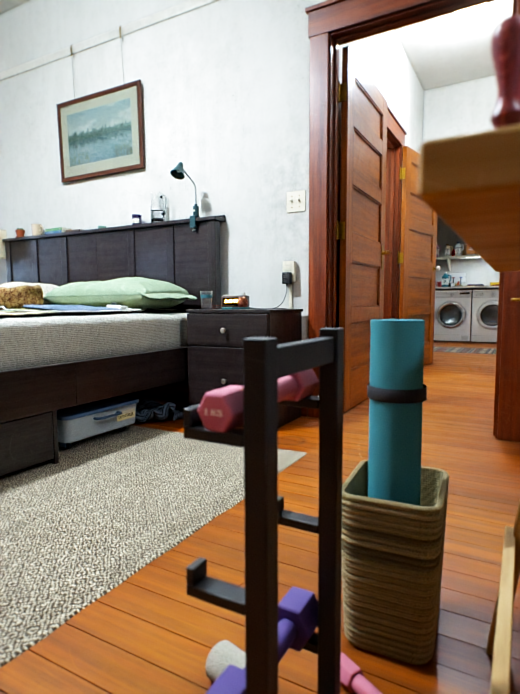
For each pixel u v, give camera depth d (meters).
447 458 2.004
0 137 3.894
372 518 0.860
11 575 1.150
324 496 0.593
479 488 1.681
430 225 4.848
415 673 0.847
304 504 1.552
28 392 1.819
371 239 3.161
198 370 2.577
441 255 8.454
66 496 1.616
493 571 1.165
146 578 1.140
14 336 1.810
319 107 2.562
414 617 0.851
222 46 2.839
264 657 0.438
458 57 4.441
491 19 3.545
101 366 2.127
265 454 0.420
